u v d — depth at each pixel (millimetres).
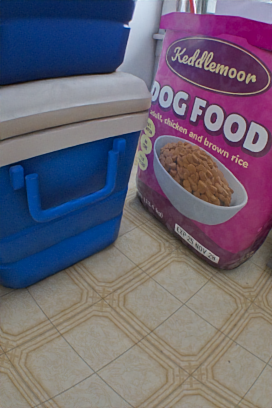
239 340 427
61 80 334
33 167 338
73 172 398
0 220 342
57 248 468
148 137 639
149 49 1211
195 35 442
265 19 441
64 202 419
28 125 293
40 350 368
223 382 347
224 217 497
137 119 424
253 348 408
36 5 242
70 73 358
